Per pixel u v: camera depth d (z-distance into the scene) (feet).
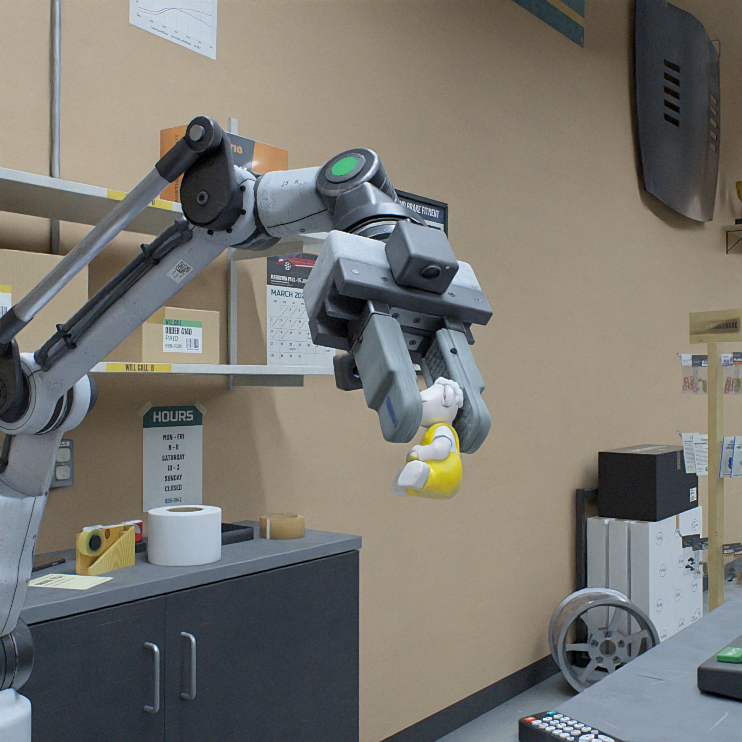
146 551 6.536
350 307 1.630
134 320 2.230
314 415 8.788
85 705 5.199
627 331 14.912
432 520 10.376
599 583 13.073
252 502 8.120
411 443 10.061
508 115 11.839
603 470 13.320
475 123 11.186
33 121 6.443
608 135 14.366
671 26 15.639
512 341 11.876
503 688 11.622
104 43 6.919
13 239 6.315
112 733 5.342
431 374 1.629
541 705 11.534
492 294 11.480
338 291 1.569
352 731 7.101
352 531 9.233
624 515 13.118
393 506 9.788
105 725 5.304
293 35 8.593
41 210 6.085
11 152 6.308
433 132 10.453
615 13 14.622
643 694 3.081
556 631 12.188
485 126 11.375
